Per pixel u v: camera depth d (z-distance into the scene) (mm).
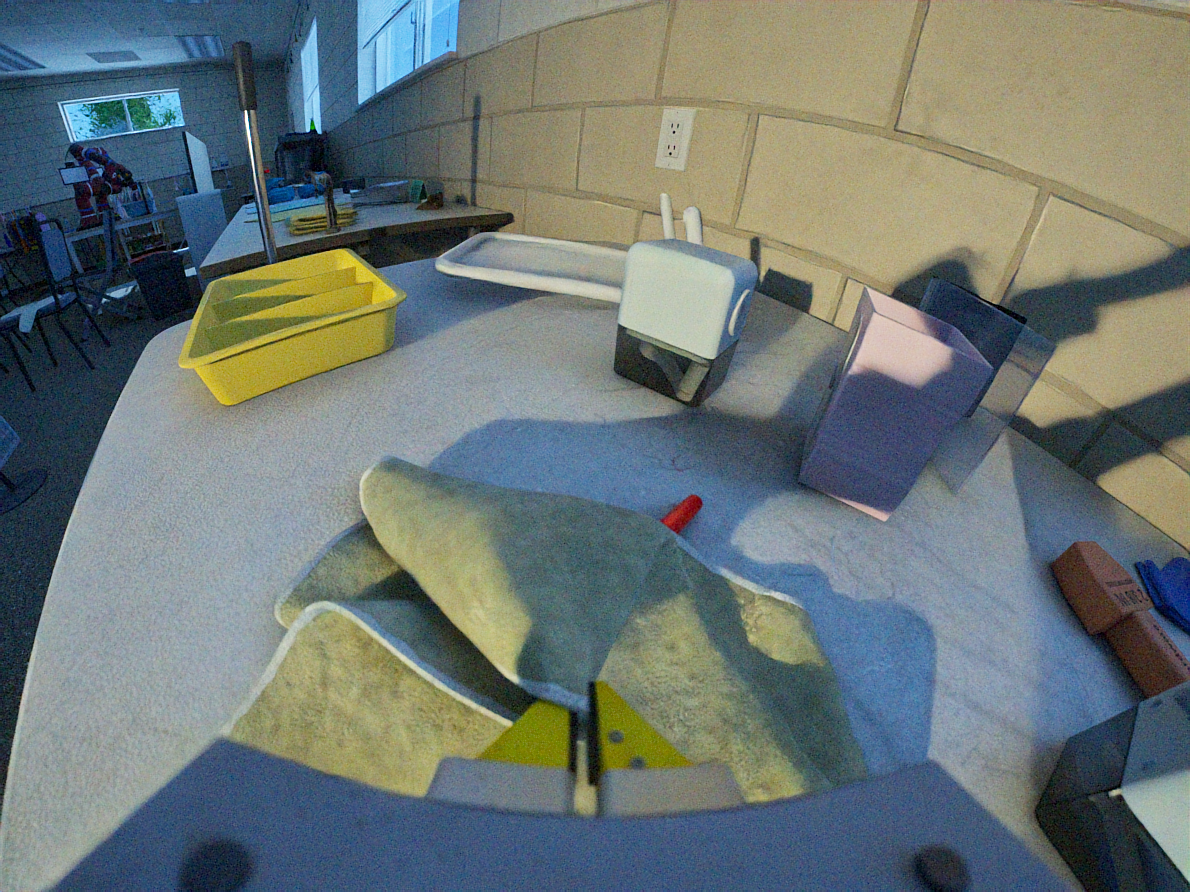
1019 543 194
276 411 209
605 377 283
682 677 119
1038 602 154
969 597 158
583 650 90
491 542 113
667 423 247
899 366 156
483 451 207
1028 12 177
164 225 3989
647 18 480
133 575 106
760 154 486
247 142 371
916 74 290
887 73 312
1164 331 202
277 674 93
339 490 170
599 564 115
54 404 1086
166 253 1813
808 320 485
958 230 343
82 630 81
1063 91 192
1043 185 250
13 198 2130
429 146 1180
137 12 1526
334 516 158
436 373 262
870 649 137
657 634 129
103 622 87
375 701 95
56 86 1917
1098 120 181
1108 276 232
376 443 200
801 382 325
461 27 803
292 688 93
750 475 218
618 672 116
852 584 164
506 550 111
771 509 198
